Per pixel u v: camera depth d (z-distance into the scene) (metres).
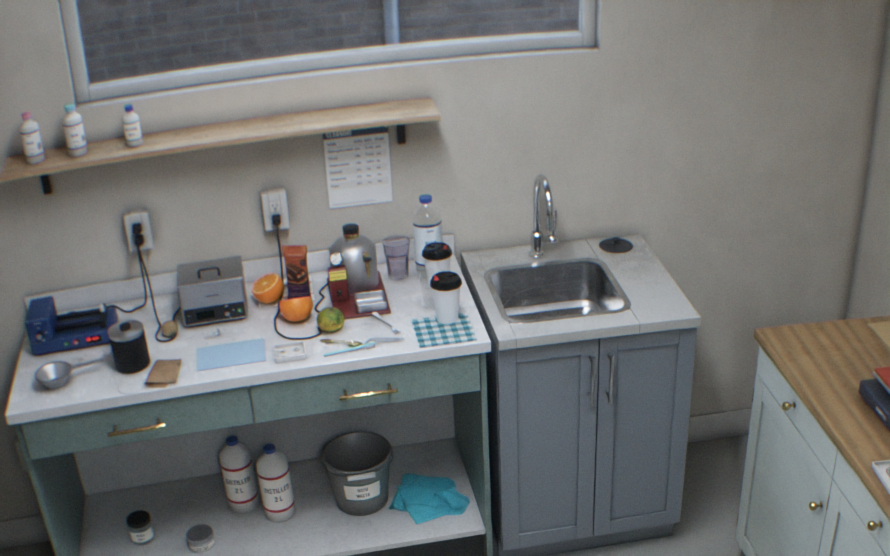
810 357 3.339
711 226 3.957
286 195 3.506
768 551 3.708
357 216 3.614
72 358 3.296
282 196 3.460
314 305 3.513
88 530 3.822
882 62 3.692
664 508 3.950
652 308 3.502
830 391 3.202
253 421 3.361
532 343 3.381
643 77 3.548
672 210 3.881
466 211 3.700
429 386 3.399
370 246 3.494
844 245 4.135
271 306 3.512
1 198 3.245
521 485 3.736
